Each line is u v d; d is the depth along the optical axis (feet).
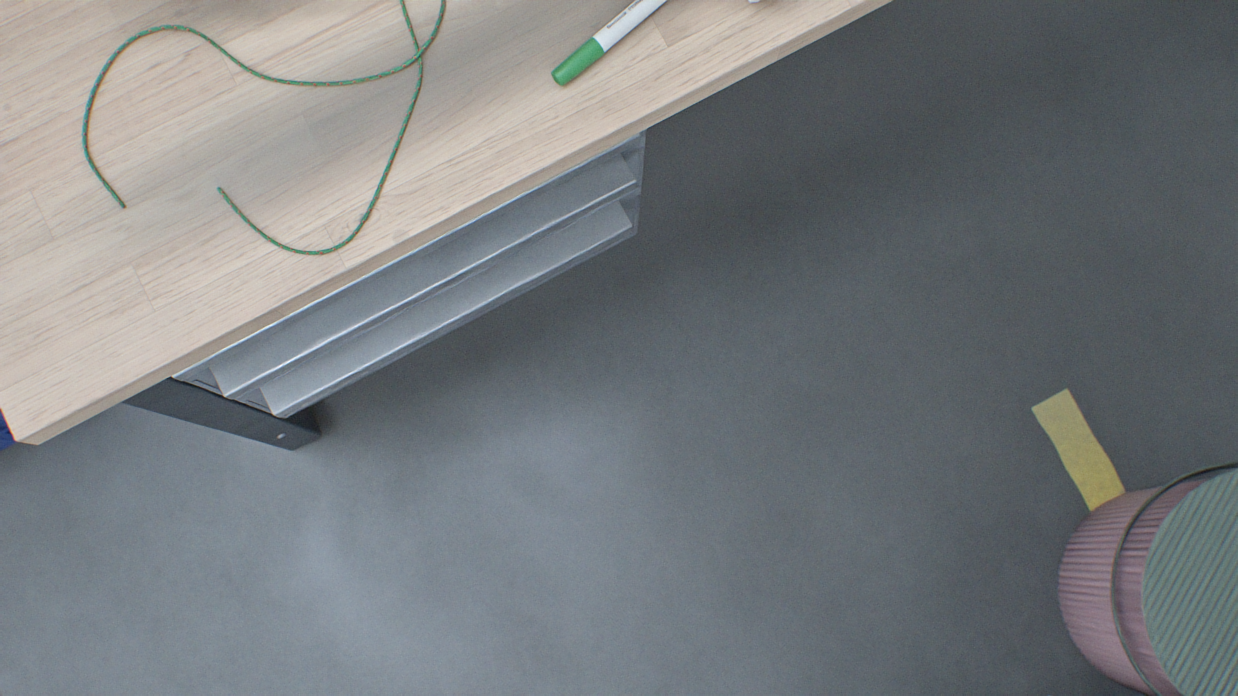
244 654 5.995
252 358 3.981
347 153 3.414
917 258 6.265
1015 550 6.075
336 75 3.444
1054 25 6.429
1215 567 4.980
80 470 6.108
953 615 6.033
